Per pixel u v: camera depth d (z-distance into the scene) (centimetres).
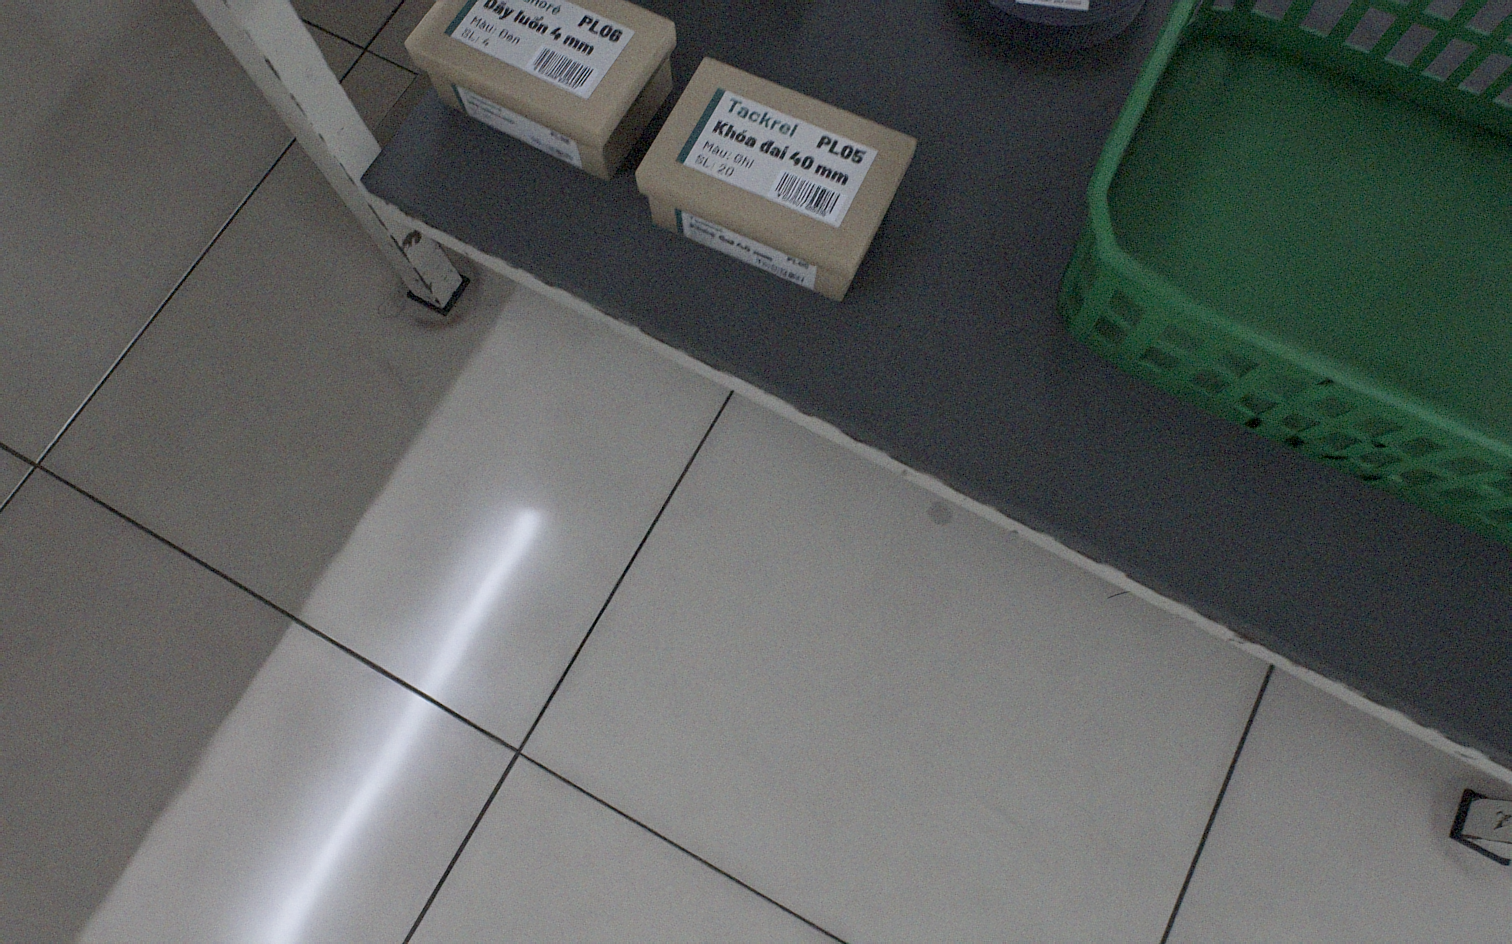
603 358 80.4
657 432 78.4
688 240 61.0
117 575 75.5
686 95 57.0
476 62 57.8
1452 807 69.6
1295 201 61.0
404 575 75.3
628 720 72.0
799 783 70.5
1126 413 57.4
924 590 74.5
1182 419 57.2
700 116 56.6
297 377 80.2
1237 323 46.0
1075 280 54.5
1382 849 68.8
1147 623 73.6
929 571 74.9
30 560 75.9
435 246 75.2
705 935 67.7
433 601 74.7
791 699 72.3
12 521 76.9
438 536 76.1
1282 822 69.4
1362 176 61.5
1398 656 53.1
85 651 73.8
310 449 78.3
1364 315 58.7
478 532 76.2
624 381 79.7
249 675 73.2
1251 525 55.3
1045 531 56.6
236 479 77.7
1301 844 69.0
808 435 78.2
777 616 74.1
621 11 58.8
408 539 76.1
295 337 81.2
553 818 70.0
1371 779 70.2
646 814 70.0
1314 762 70.6
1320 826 69.3
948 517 76.2
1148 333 52.1
